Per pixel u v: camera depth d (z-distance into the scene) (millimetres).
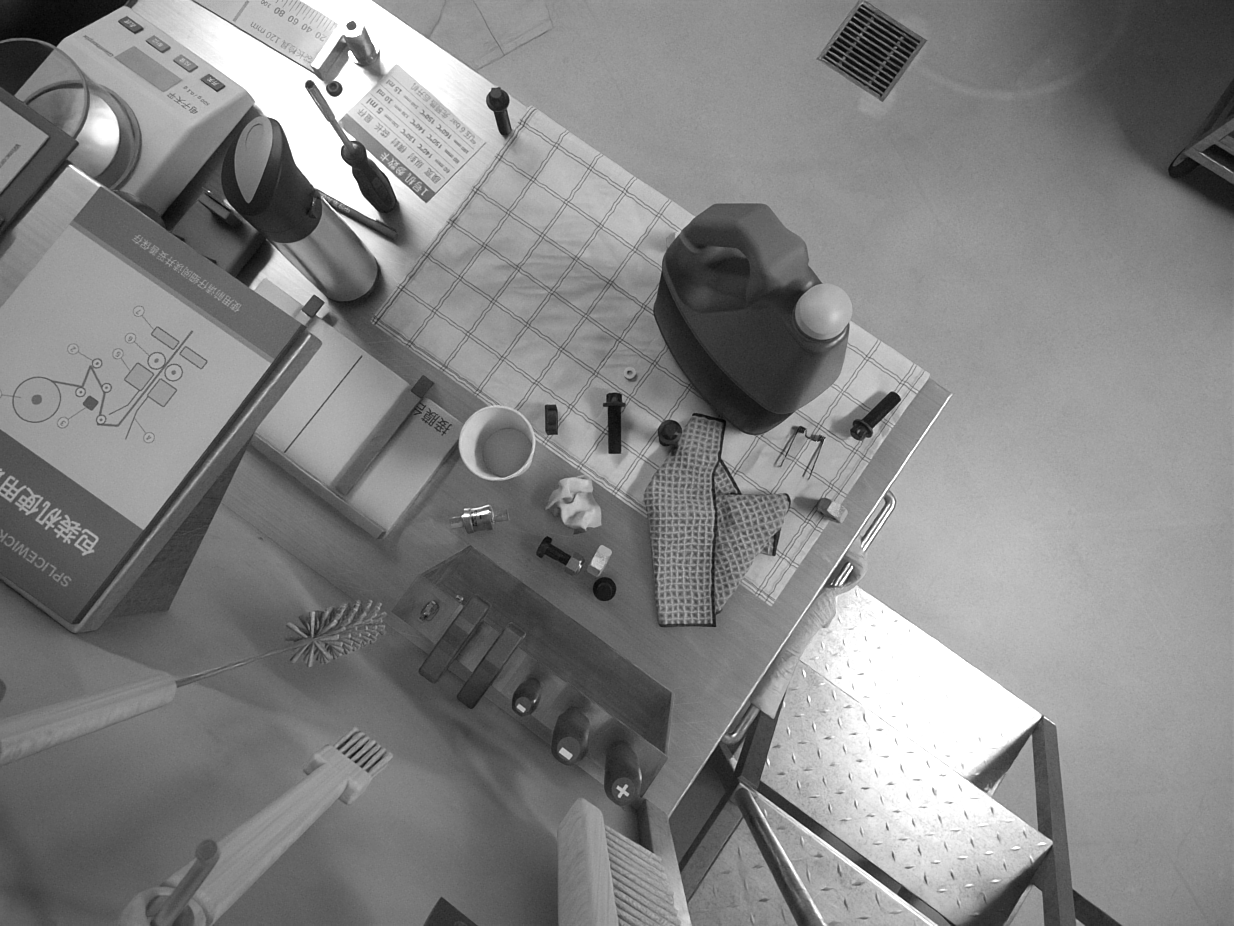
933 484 1695
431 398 841
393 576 818
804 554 821
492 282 856
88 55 825
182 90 832
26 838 274
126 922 227
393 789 483
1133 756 1628
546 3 1829
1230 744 1632
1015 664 1649
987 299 1746
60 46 826
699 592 809
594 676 800
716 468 822
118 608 451
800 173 1781
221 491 470
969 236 1763
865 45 1818
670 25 1823
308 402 826
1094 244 1761
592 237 863
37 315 423
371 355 847
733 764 1145
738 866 1030
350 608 613
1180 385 1723
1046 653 1652
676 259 667
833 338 568
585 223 865
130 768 342
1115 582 1671
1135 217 1769
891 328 1737
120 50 836
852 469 832
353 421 823
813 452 834
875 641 1458
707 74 1809
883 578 1670
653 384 843
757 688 919
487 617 807
